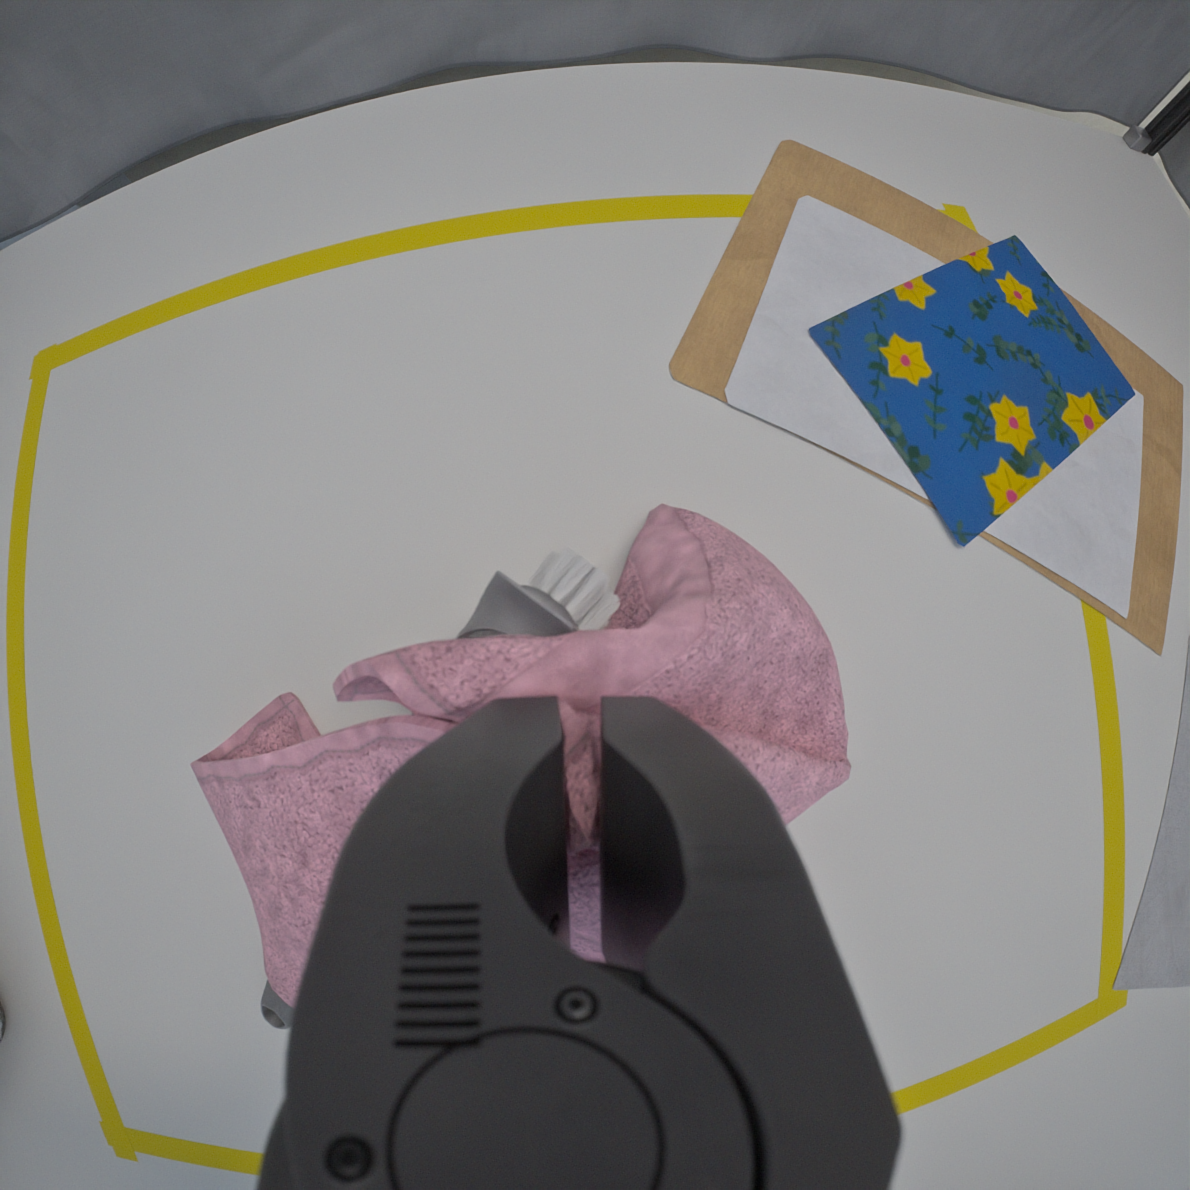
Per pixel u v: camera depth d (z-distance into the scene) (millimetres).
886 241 290
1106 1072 226
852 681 258
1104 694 259
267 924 195
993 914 243
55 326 279
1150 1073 225
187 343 276
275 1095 222
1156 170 328
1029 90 313
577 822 133
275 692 252
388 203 290
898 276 287
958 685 259
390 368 274
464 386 274
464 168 294
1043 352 283
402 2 244
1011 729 256
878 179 300
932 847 248
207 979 231
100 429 269
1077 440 274
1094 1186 212
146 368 274
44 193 270
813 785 200
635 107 304
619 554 264
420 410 272
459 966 58
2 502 262
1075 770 254
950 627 263
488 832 80
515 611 169
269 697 252
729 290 282
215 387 273
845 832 249
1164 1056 226
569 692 158
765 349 276
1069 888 245
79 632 253
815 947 60
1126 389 282
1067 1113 223
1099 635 264
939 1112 226
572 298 281
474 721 118
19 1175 196
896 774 253
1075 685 260
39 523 261
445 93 305
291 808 180
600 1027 52
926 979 239
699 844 78
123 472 266
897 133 310
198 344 276
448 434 270
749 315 281
